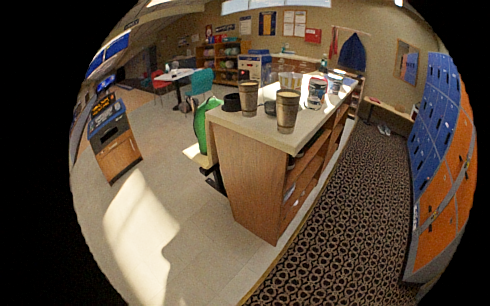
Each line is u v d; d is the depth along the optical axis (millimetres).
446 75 652
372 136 2381
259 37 3131
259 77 3079
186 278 840
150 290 647
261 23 2872
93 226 794
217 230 1190
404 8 944
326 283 880
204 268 933
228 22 3230
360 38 2079
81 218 680
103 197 1175
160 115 2785
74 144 1645
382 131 2473
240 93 592
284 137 551
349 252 1054
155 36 5135
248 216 1052
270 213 861
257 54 2963
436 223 646
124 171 1525
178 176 1598
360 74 2446
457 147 584
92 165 1546
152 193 1385
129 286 552
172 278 808
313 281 901
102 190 1247
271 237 1039
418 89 1885
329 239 1157
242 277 919
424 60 1470
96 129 947
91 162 1597
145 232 1047
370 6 1504
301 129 596
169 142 2068
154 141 2086
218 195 1456
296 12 2358
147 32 3844
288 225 1173
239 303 761
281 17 2589
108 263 585
